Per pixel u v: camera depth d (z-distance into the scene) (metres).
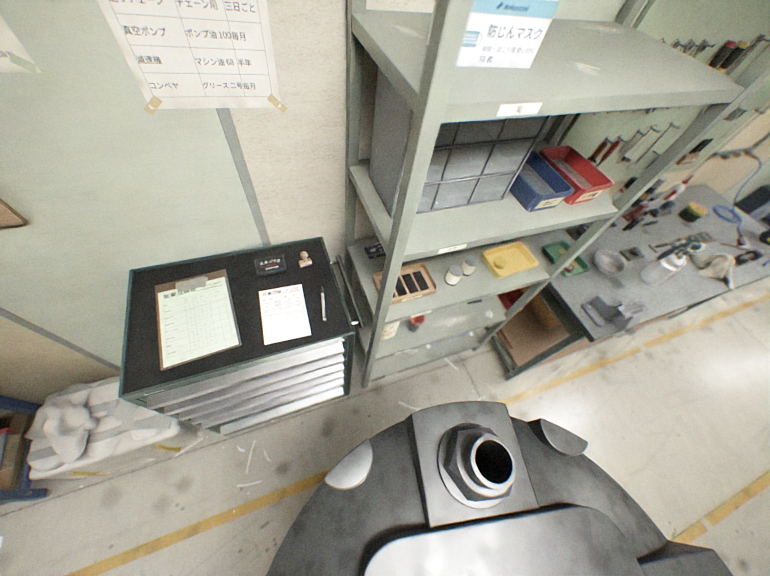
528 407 1.885
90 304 1.077
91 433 1.258
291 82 0.717
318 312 0.993
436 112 0.450
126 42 0.567
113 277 1.013
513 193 0.940
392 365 1.802
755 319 2.546
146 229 0.907
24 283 0.917
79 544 1.306
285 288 1.028
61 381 1.407
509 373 1.887
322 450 1.616
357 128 0.831
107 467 1.346
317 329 0.959
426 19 0.658
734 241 1.735
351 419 1.720
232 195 0.912
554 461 0.662
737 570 1.547
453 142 0.680
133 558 1.302
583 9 0.811
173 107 0.676
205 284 0.991
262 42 0.635
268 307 0.980
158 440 1.309
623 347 2.223
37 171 0.690
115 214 0.836
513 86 0.513
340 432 1.676
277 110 0.758
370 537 0.538
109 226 0.859
